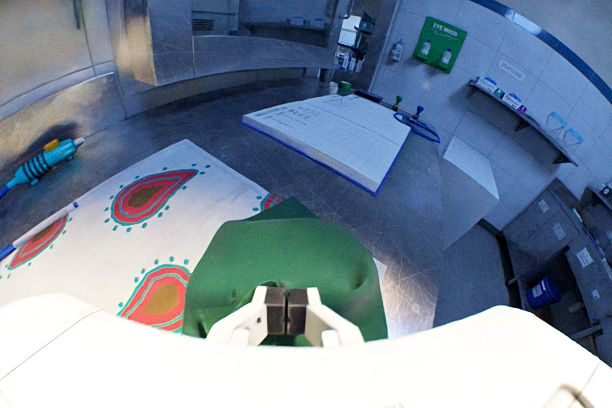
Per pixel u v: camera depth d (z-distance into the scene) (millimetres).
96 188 145
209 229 149
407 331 118
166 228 140
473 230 1618
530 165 1083
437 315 944
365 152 274
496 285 1153
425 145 416
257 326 66
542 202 1050
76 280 83
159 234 134
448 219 830
